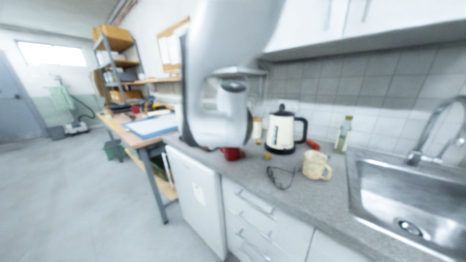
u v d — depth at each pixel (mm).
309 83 796
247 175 538
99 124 4046
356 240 313
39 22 2587
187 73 199
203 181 729
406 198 559
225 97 308
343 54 666
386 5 357
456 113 511
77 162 2217
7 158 2378
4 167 2107
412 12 335
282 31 532
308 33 482
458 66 480
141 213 1312
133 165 2106
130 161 2219
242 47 161
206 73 196
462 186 463
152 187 1042
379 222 344
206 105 1495
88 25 2781
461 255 272
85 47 3550
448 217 498
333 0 391
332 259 415
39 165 2149
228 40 155
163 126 1197
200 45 166
